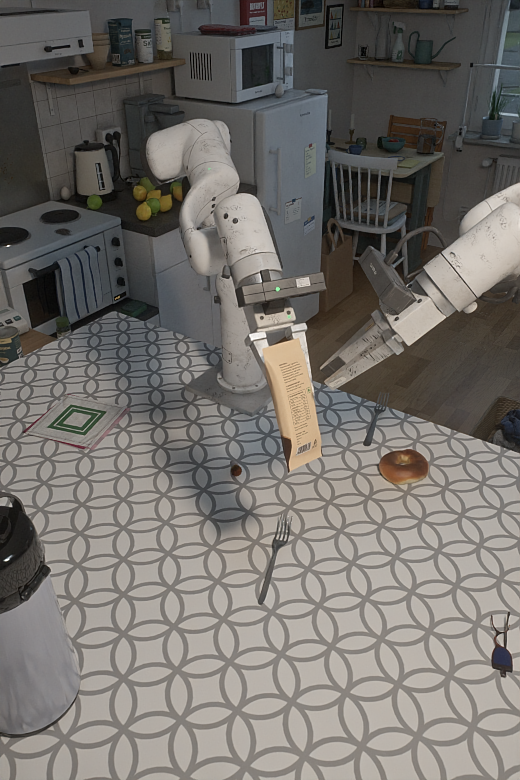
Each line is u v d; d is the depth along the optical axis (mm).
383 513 1275
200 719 935
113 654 1023
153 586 1133
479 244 819
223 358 1601
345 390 3277
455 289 833
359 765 879
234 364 1580
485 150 4389
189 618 1077
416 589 1122
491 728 920
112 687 977
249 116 2940
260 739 910
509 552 1189
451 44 4221
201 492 1330
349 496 1316
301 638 1044
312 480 1357
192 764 883
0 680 850
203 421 1533
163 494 1326
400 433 1488
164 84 3235
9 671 844
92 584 1138
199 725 927
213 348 1818
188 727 925
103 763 885
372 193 4601
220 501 1308
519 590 1118
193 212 1119
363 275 4449
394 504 1296
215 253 1061
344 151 4241
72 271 2451
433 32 4249
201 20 3309
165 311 2841
